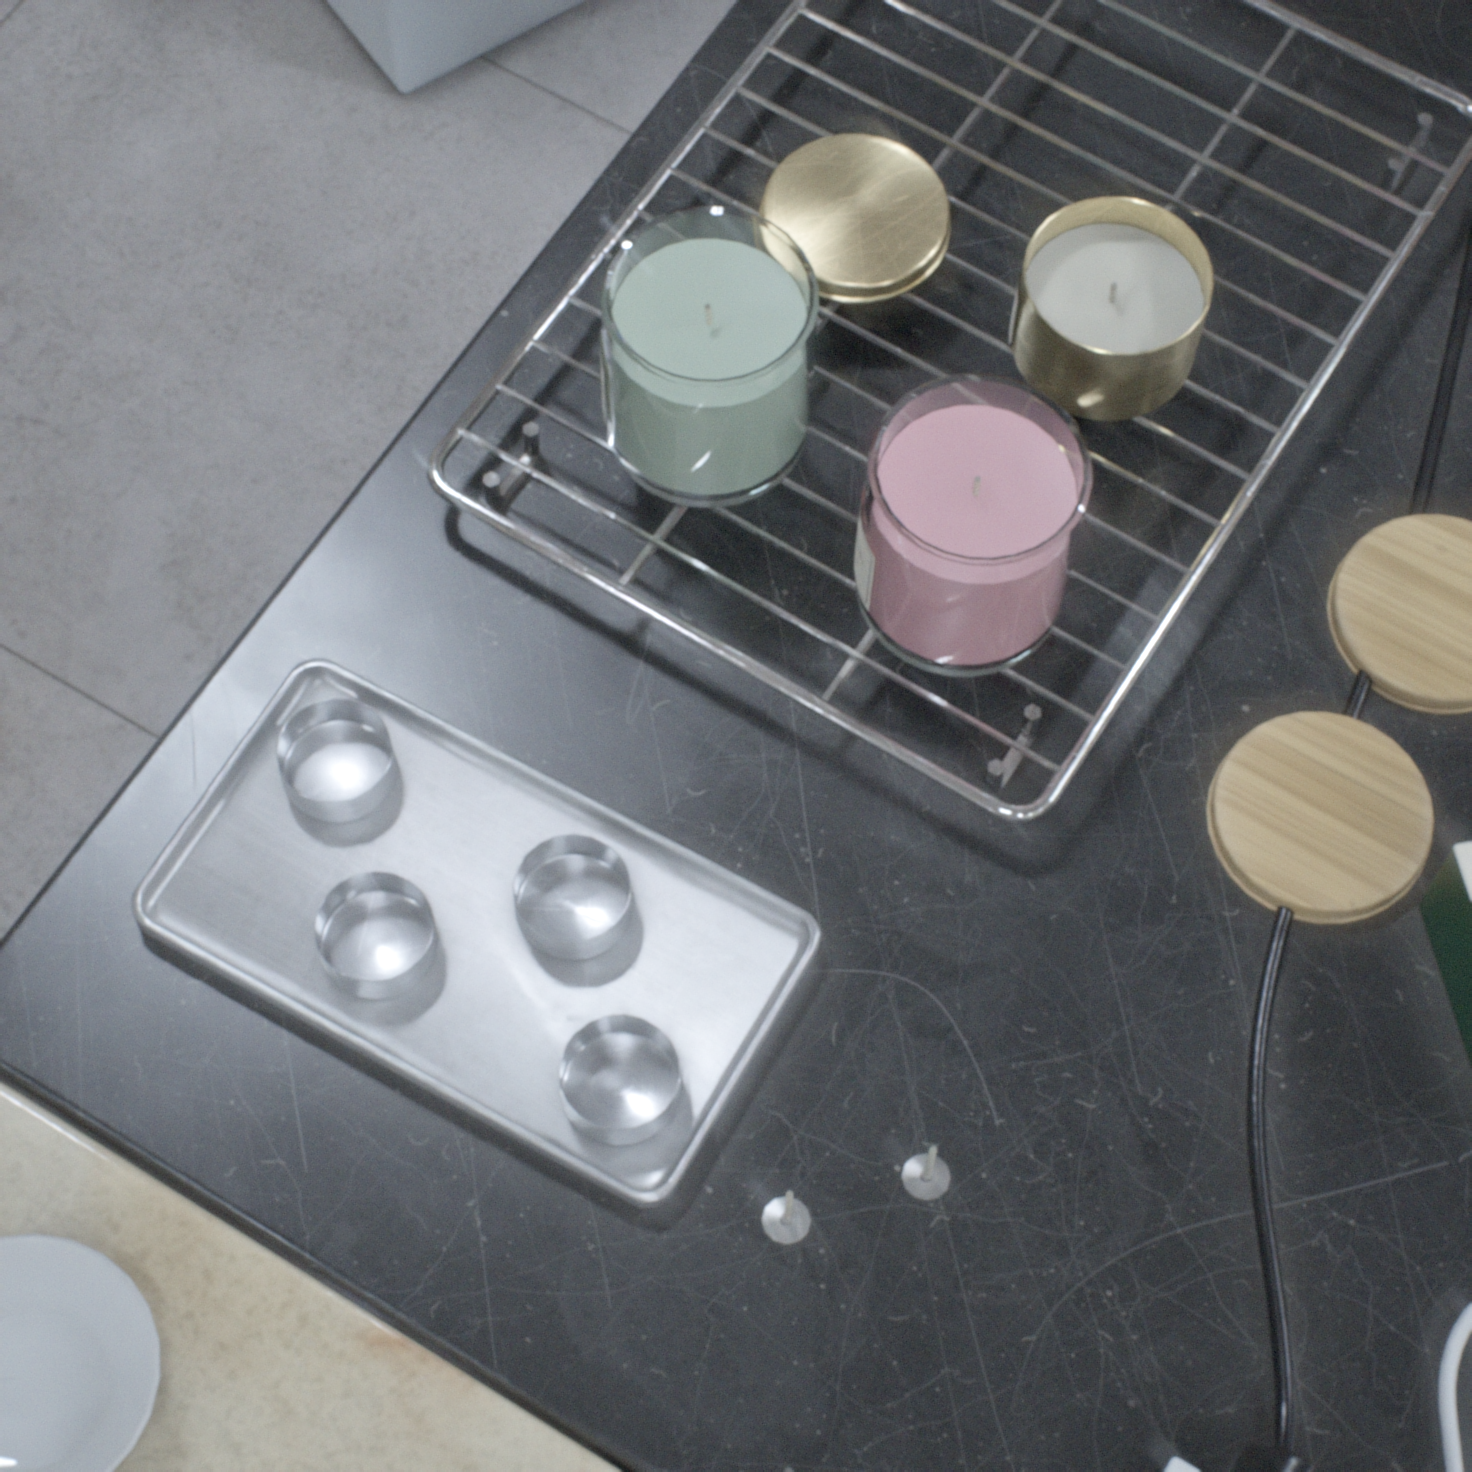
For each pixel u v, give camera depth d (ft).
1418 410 3.440
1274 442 3.325
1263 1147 3.018
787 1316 2.948
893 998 3.101
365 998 3.073
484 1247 2.972
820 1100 3.049
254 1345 2.923
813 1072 3.062
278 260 7.118
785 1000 3.058
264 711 3.189
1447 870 3.043
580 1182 3.004
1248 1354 2.941
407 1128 3.026
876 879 3.161
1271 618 3.313
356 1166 3.006
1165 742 3.241
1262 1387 2.927
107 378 6.959
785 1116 3.040
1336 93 3.643
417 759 3.197
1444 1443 2.894
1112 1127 3.043
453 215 7.188
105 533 6.773
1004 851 3.178
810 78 3.635
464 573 3.315
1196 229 3.547
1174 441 3.326
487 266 7.124
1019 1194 3.009
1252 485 3.299
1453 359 3.449
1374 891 3.131
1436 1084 3.072
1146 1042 3.085
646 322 3.124
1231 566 3.341
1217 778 3.190
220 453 6.874
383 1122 3.028
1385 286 3.424
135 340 7.008
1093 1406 2.915
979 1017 3.093
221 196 7.198
